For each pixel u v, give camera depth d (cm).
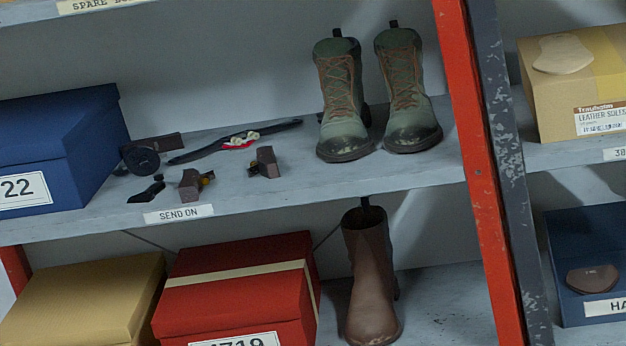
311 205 239.3
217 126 231.6
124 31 222.8
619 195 236.6
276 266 222.4
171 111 230.3
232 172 203.3
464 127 184.6
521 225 192.4
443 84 226.5
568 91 186.8
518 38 214.9
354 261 224.3
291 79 226.7
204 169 207.3
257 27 221.9
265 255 228.3
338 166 197.1
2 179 196.6
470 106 182.9
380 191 190.2
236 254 231.1
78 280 232.5
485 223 192.4
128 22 222.0
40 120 205.7
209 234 242.9
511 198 190.2
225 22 221.6
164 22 221.8
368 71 225.6
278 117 230.4
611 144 185.9
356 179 189.9
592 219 231.4
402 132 195.4
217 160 210.8
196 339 210.5
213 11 220.6
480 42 178.0
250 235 242.8
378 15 220.3
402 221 240.5
